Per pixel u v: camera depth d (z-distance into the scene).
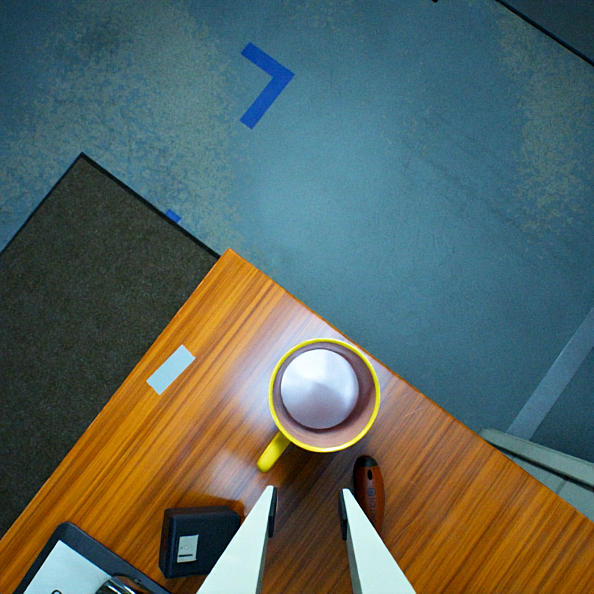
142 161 1.462
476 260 1.428
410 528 0.488
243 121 1.473
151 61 1.494
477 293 1.419
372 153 1.462
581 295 1.417
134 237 1.433
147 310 1.411
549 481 0.968
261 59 1.493
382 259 1.430
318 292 1.420
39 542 0.488
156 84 1.486
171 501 0.492
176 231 1.435
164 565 0.440
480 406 1.386
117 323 1.407
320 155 1.462
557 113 1.473
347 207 1.446
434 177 1.454
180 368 0.505
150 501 0.492
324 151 1.463
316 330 0.509
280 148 1.465
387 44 1.497
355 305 1.416
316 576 0.484
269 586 0.483
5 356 1.399
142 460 0.496
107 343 1.402
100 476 0.494
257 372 0.505
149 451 0.497
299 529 0.489
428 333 1.407
